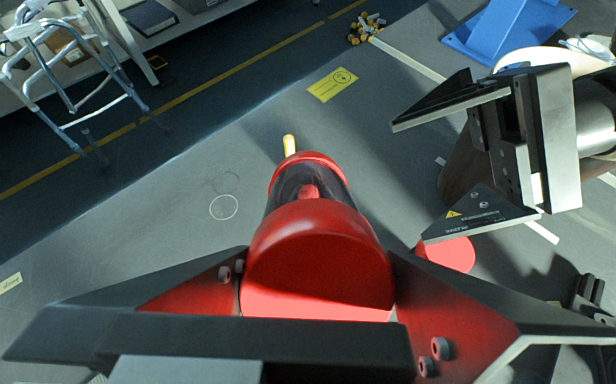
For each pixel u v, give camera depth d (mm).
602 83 193
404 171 668
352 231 119
